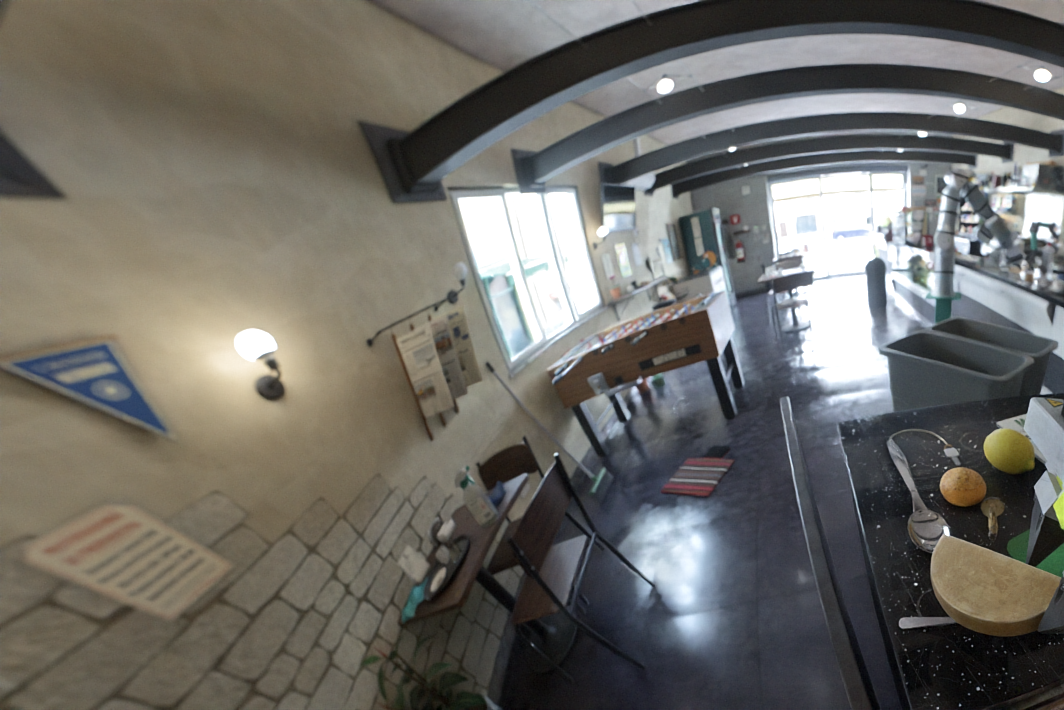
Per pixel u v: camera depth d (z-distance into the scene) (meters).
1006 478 0.616
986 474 0.622
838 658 0.499
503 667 1.059
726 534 1.765
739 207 5.040
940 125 2.601
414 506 0.589
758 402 2.760
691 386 3.121
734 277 6.073
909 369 1.195
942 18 0.613
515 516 1.388
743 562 1.643
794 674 1.286
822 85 1.300
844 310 4.759
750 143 2.268
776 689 1.240
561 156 0.845
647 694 1.163
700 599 1.491
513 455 1.067
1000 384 1.024
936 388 1.181
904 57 1.858
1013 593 0.295
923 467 0.633
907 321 4.247
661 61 0.458
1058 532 0.306
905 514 0.555
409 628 0.486
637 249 2.885
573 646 1.250
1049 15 0.899
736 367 2.810
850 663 0.494
